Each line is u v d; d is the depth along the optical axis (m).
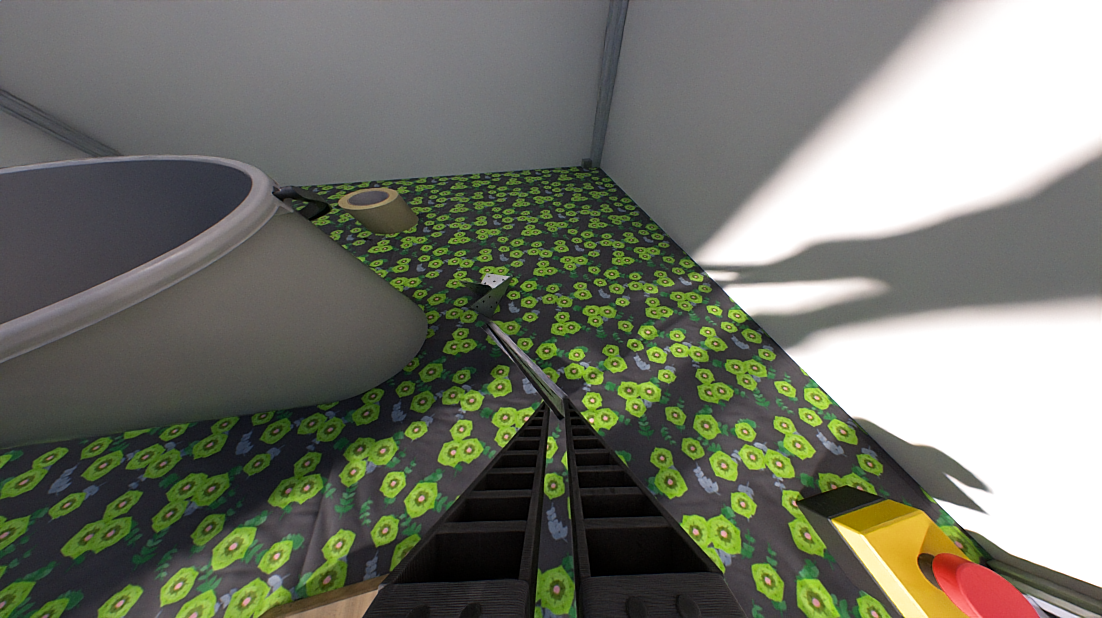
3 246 0.159
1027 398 0.157
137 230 0.193
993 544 0.187
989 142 0.146
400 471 0.223
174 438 0.239
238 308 0.121
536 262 0.423
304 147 0.534
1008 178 0.143
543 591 0.176
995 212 0.150
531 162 0.677
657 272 0.409
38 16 0.328
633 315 0.347
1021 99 0.134
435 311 0.348
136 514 0.202
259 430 0.244
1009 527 0.178
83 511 0.203
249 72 0.413
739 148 0.294
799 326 0.284
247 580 0.178
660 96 0.398
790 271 0.276
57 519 0.199
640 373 0.289
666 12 0.342
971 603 0.130
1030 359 0.152
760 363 0.299
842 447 0.239
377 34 0.402
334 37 0.396
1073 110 0.123
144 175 0.171
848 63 0.191
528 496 0.070
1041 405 0.153
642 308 0.356
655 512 0.065
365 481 0.218
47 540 0.191
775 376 0.288
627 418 0.255
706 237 0.385
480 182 0.638
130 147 0.476
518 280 0.393
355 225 0.496
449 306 0.355
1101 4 0.112
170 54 0.379
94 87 0.395
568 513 0.205
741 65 0.267
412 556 0.052
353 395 0.255
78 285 0.184
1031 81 0.130
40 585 0.176
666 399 0.269
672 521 0.061
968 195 0.157
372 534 0.195
